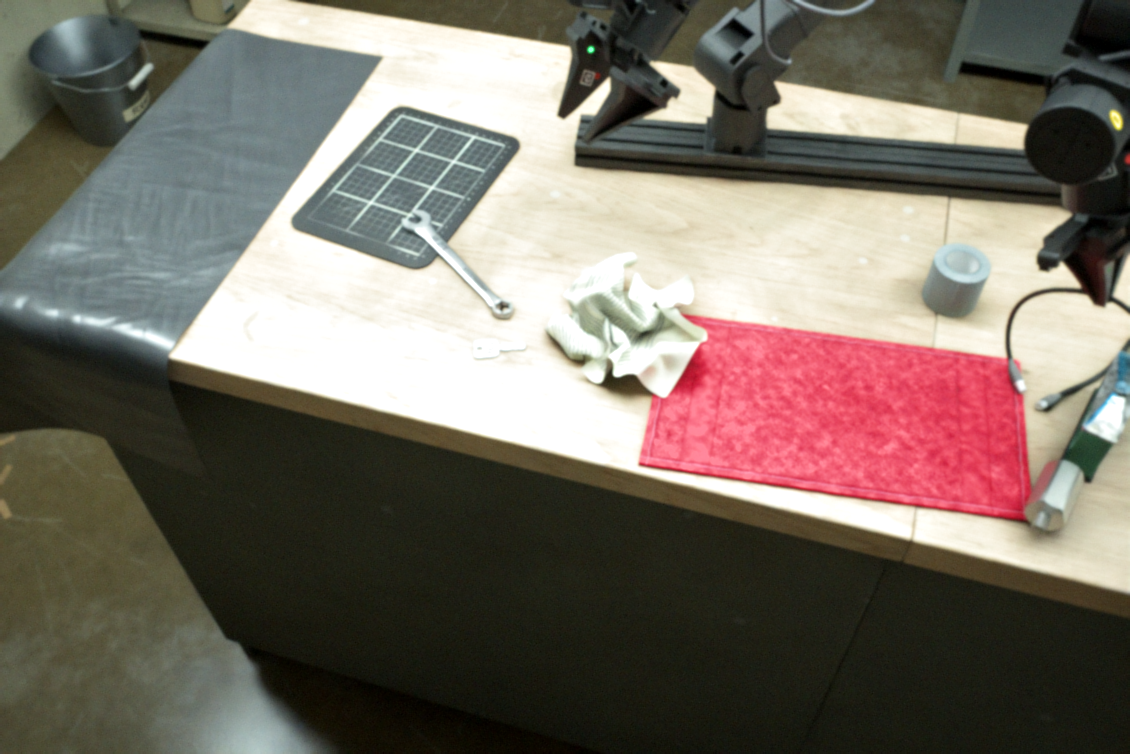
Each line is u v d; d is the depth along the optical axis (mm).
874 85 2878
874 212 1148
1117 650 994
